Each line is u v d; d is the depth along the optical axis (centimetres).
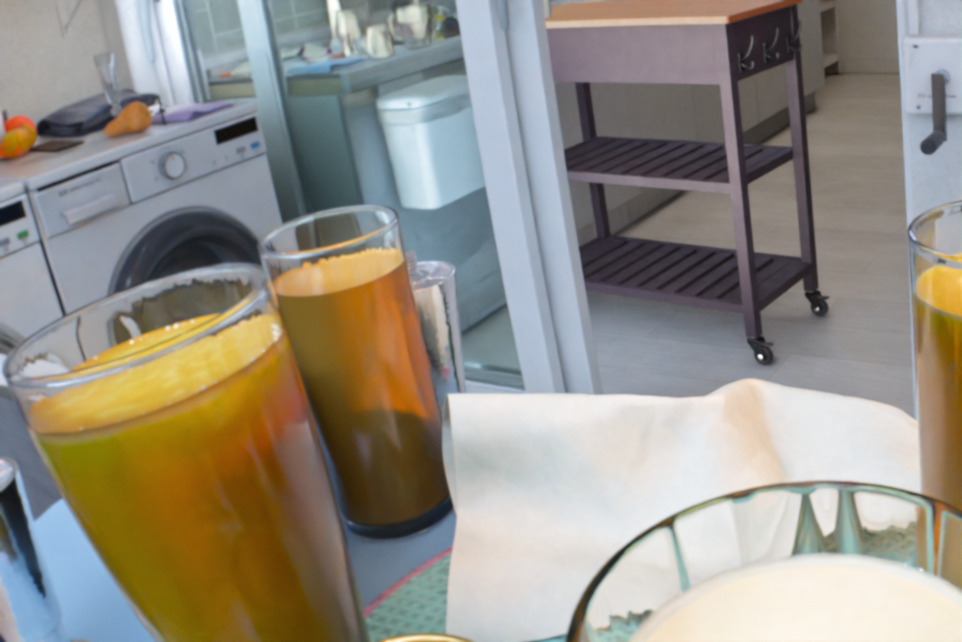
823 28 631.1
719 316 293.6
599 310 303.9
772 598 24.6
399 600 38.1
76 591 38.5
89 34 228.4
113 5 227.5
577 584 37.5
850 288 306.2
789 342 274.0
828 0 599.6
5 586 29.9
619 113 353.9
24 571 30.6
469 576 36.7
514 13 201.6
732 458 42.4
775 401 48.7
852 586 24.9
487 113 205.7
